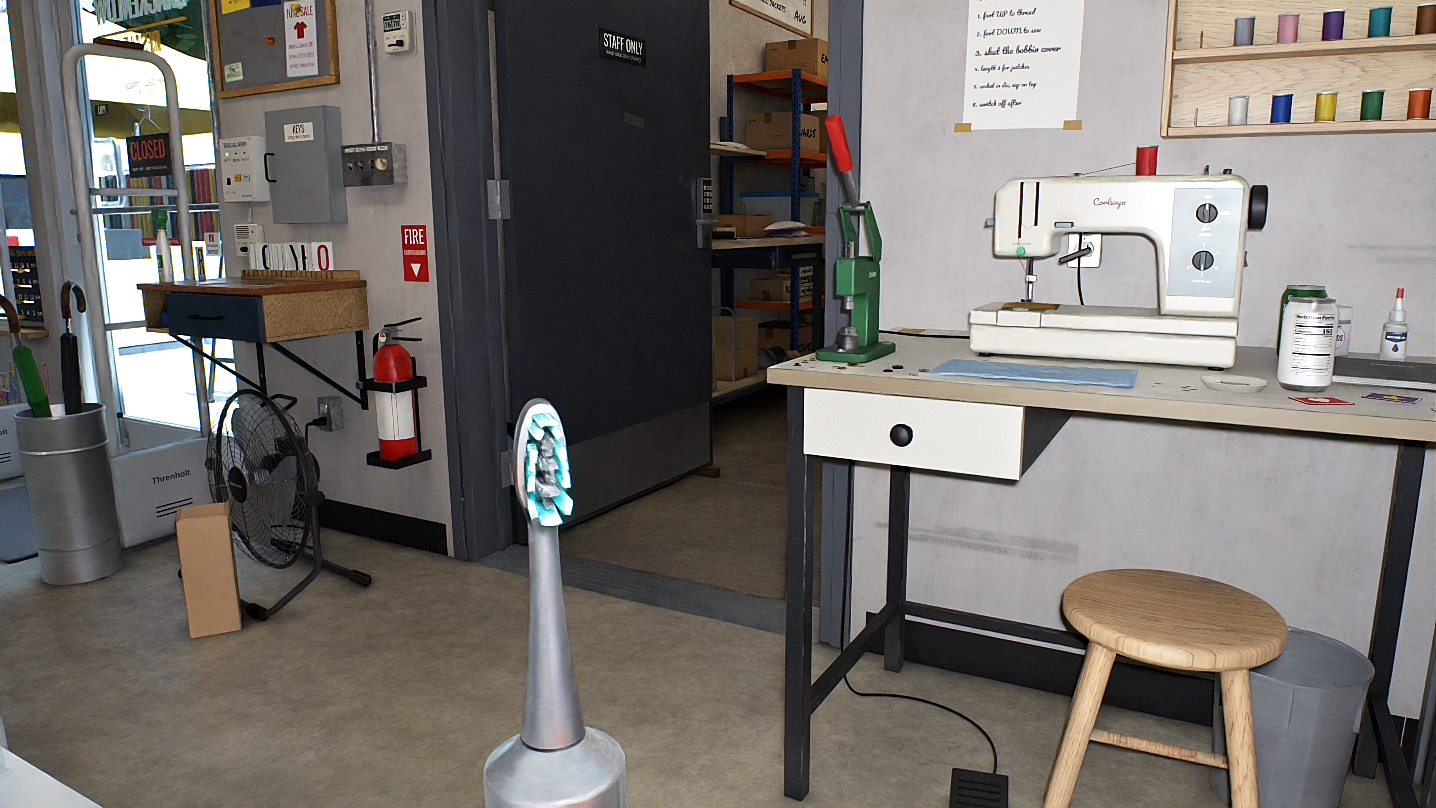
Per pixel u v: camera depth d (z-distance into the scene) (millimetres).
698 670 2049
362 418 2848
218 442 2614
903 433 1323
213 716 1848
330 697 1929
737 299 5494
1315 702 1412
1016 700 1906
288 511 2377
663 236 3294
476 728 1812
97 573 2566
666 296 3346
